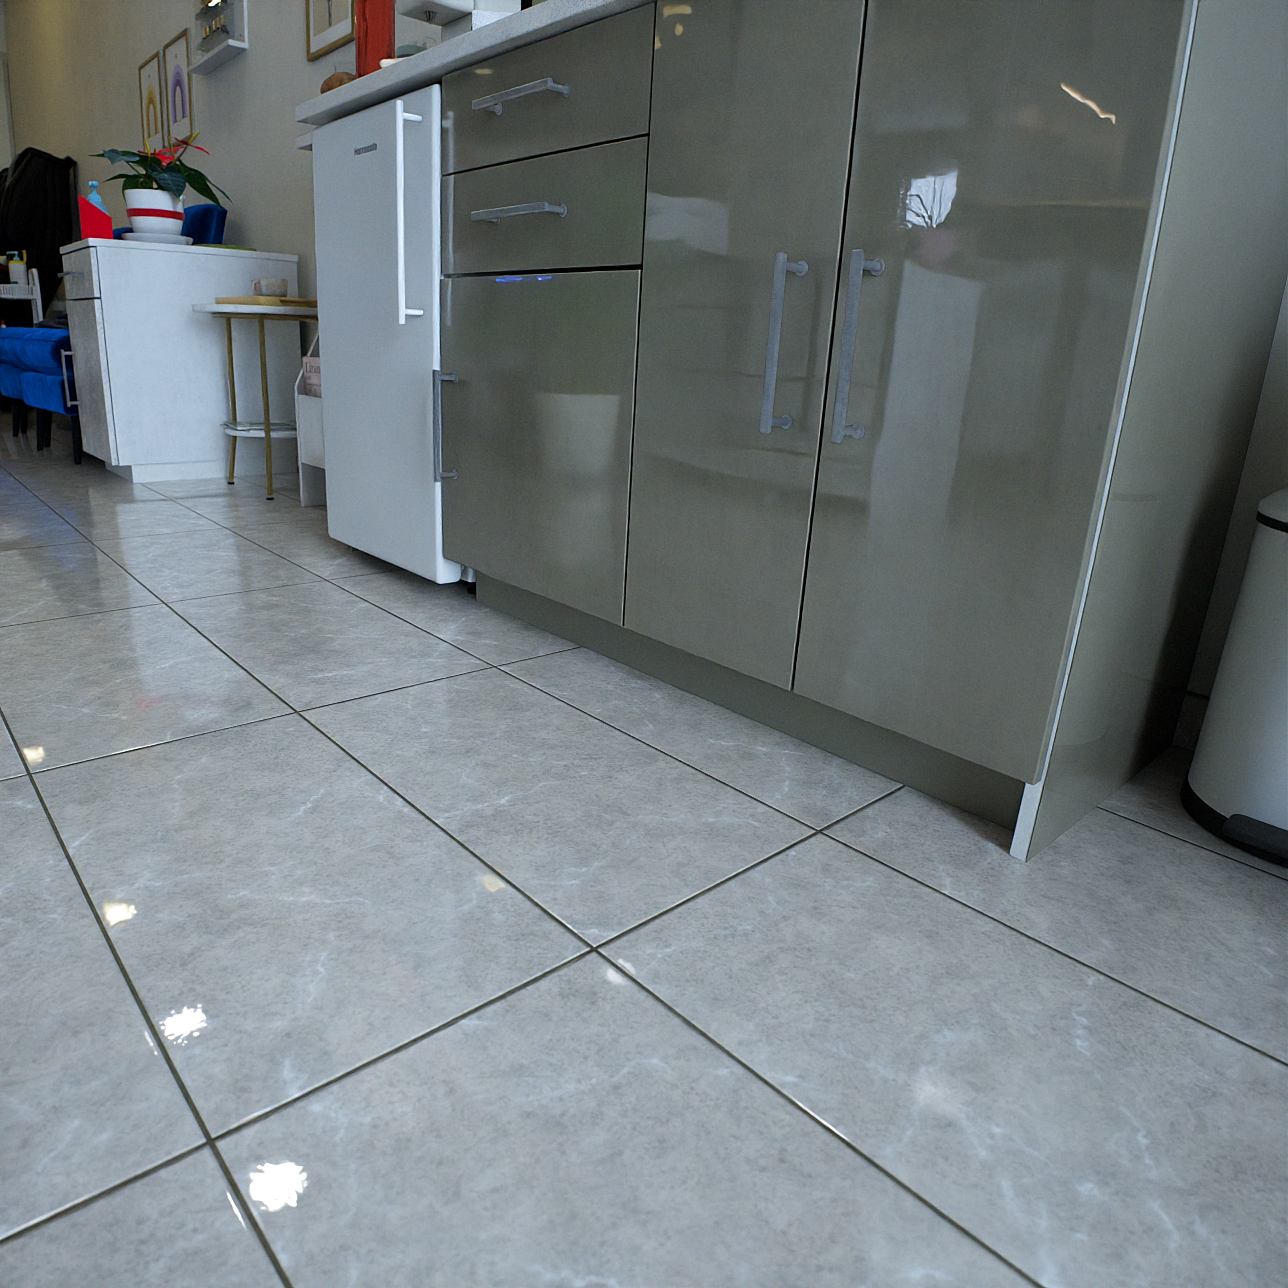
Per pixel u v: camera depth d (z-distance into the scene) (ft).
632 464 3.825
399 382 5.143
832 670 3.235
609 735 3.656
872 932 2.477
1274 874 2.855
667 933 2.428
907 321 2.760
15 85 19.649
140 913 2.355
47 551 6.051
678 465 3.622
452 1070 1.916
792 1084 1.931
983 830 3.062
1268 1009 2.213
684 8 3.156
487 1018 2.076
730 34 3.032
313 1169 1.651
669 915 2.507
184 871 2.558
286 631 4.684
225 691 3.861
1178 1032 2.126
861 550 3.048
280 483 9.257
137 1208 1.537
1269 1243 1.571
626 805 3.103
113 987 2.077
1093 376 2.381
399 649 4.513
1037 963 2.372
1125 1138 1.812
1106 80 2.202
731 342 3.298
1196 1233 1.594
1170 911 2.631
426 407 4.967
